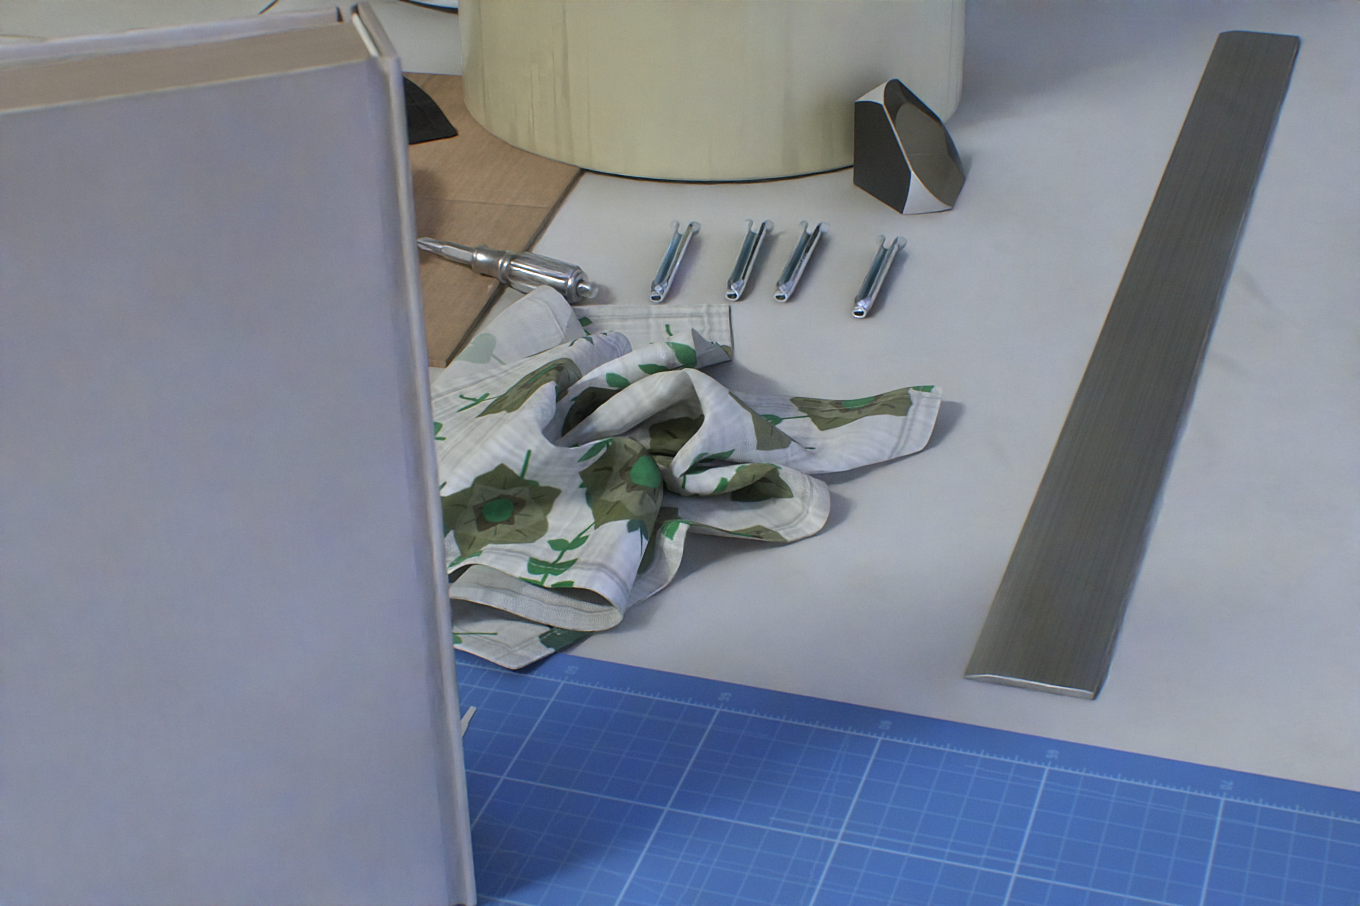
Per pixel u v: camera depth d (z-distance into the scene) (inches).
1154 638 29.22
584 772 26.92
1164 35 47.91
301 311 21.00
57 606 21.62
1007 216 40.32
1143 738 27.45
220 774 23.03
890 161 40.32
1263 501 32.01
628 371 32.39
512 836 25.95
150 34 21.04
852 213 40.57
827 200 41.07
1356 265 38.36
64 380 20.59
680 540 30.47
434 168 42.35
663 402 32.11
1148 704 28.03
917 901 24.88
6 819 22.57
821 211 40.67
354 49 20.83
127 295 20.39
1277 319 36.74
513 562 30.09
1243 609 29.74
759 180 41.89
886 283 38.14
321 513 22.03
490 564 30.01
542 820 26.18
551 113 42.07
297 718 23.01
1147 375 34.97
